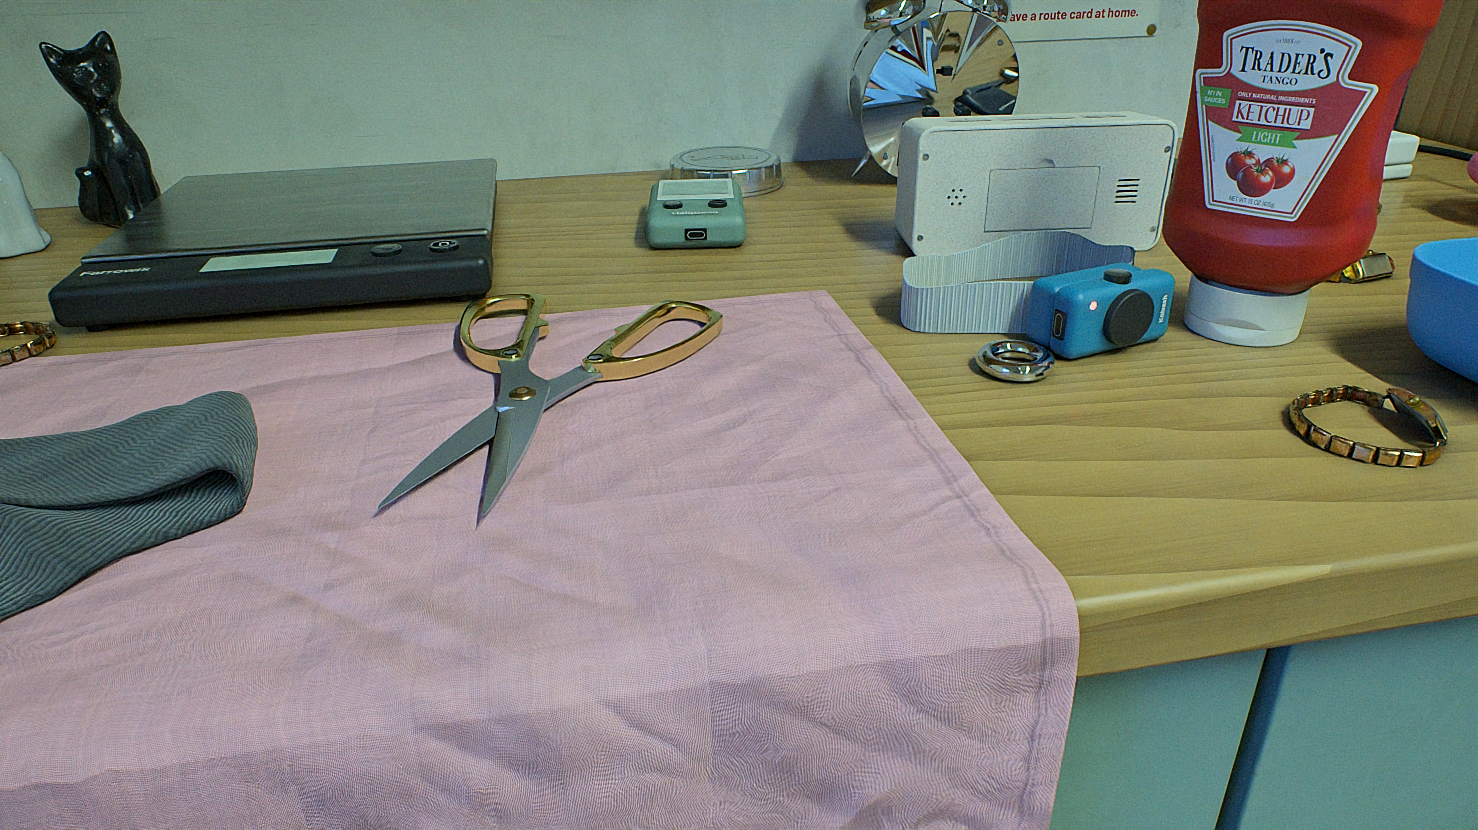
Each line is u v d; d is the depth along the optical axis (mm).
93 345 455
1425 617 306
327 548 303
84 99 590
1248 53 392
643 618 268
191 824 241
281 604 279
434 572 291
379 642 261
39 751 232
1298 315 428
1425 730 365
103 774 233
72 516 306
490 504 313
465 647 258
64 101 653
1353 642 335
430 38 679
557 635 262
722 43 718
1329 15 368
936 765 283
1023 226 541
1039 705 280
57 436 365
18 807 230
